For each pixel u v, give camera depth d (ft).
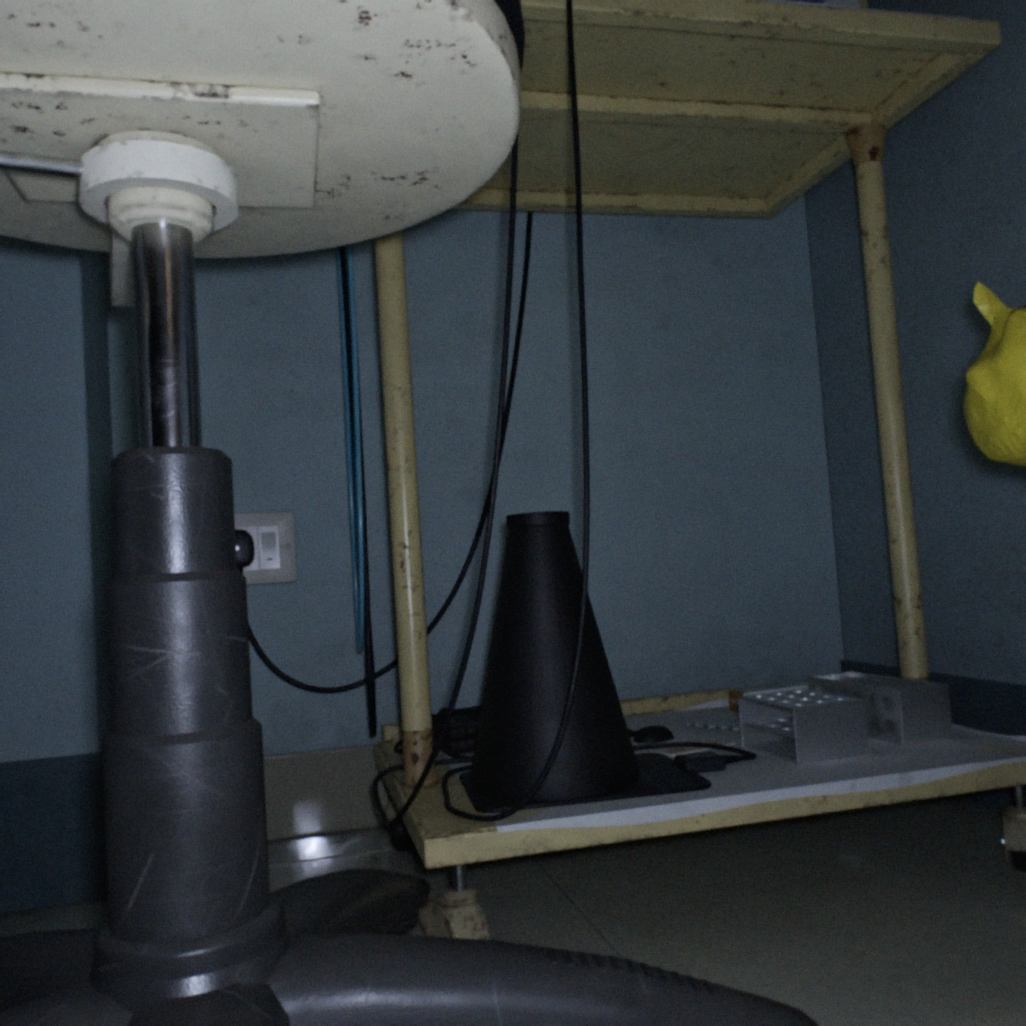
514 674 2.580
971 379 1.854
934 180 3.633
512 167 2.392
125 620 1.351
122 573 1.378
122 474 1.380
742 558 4.302
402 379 2.885
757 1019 1.438
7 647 3.114
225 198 1.458
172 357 1.426
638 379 4.247
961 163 3.486
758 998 1.504
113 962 1.299
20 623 3.129
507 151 1.620
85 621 3.176
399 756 3.298
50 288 3.229
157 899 1.304
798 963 2.294
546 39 2.772
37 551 3.158
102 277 3.656
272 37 1.223
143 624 1.342
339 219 1.856
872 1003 2.070
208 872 1.324
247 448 3.821
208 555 1.391
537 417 4.121
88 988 1.320
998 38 2.839
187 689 1.343
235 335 3.843
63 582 3.169
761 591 4.312
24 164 1.351
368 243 4.002
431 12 1.195
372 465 3.935
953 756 2.735
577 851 3.302
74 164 1.392
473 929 2.357
